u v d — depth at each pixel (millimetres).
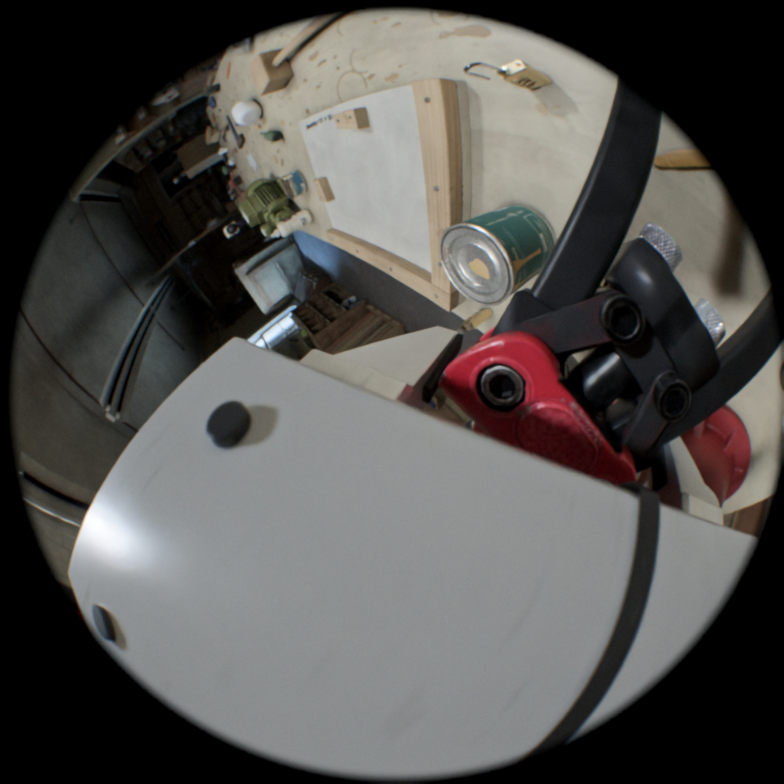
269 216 617
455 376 58
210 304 4900
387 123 186
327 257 3269
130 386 1337
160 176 2748
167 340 3325
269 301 4343
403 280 439
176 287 4784
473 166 193
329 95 177
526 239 176
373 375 53
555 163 123
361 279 2908
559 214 167
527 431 53
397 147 218
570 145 94
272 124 316
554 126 87
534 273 205
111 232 1587
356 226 459
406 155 223
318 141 289
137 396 1873
